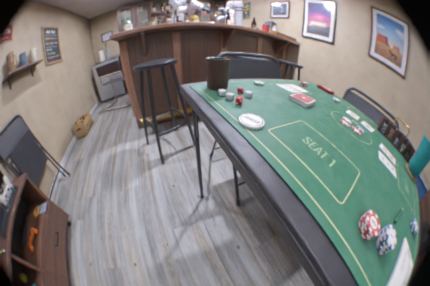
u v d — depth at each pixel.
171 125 1.560
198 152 0.617
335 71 1.032
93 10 1.020
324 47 1.008
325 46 0.987
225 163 1.137
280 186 0.154
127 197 0.876
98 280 0.396
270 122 0.257
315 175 0.159
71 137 1.281
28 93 0.399
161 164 1.123
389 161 0.165
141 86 0.906
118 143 1.332
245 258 0.610
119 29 1.728
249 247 0.656
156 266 0.560
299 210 0.128
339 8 0.479
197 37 1.134
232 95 0.321
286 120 0.266
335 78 1.073
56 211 0.489
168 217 0.795
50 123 0.829
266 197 0.157
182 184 0.985
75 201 0.769
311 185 0.148
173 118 1.348
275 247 0.638
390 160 0.167
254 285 0.485
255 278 0.516
